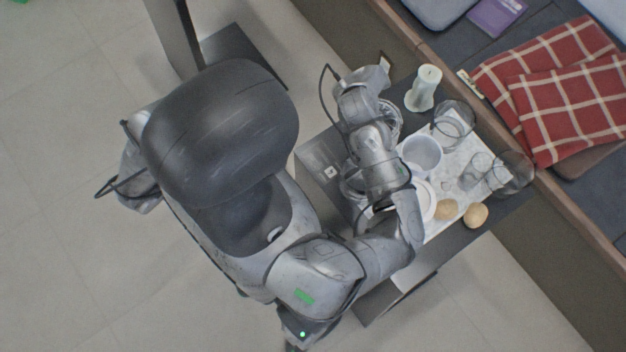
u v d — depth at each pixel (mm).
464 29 1503
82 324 1664
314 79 1971
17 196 1807
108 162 1852
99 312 1677
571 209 1322
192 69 1589
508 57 1416
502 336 1660
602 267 1356
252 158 458
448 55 1473
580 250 1396
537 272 1664
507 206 1071
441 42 1487
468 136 1119
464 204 1068
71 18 2058
